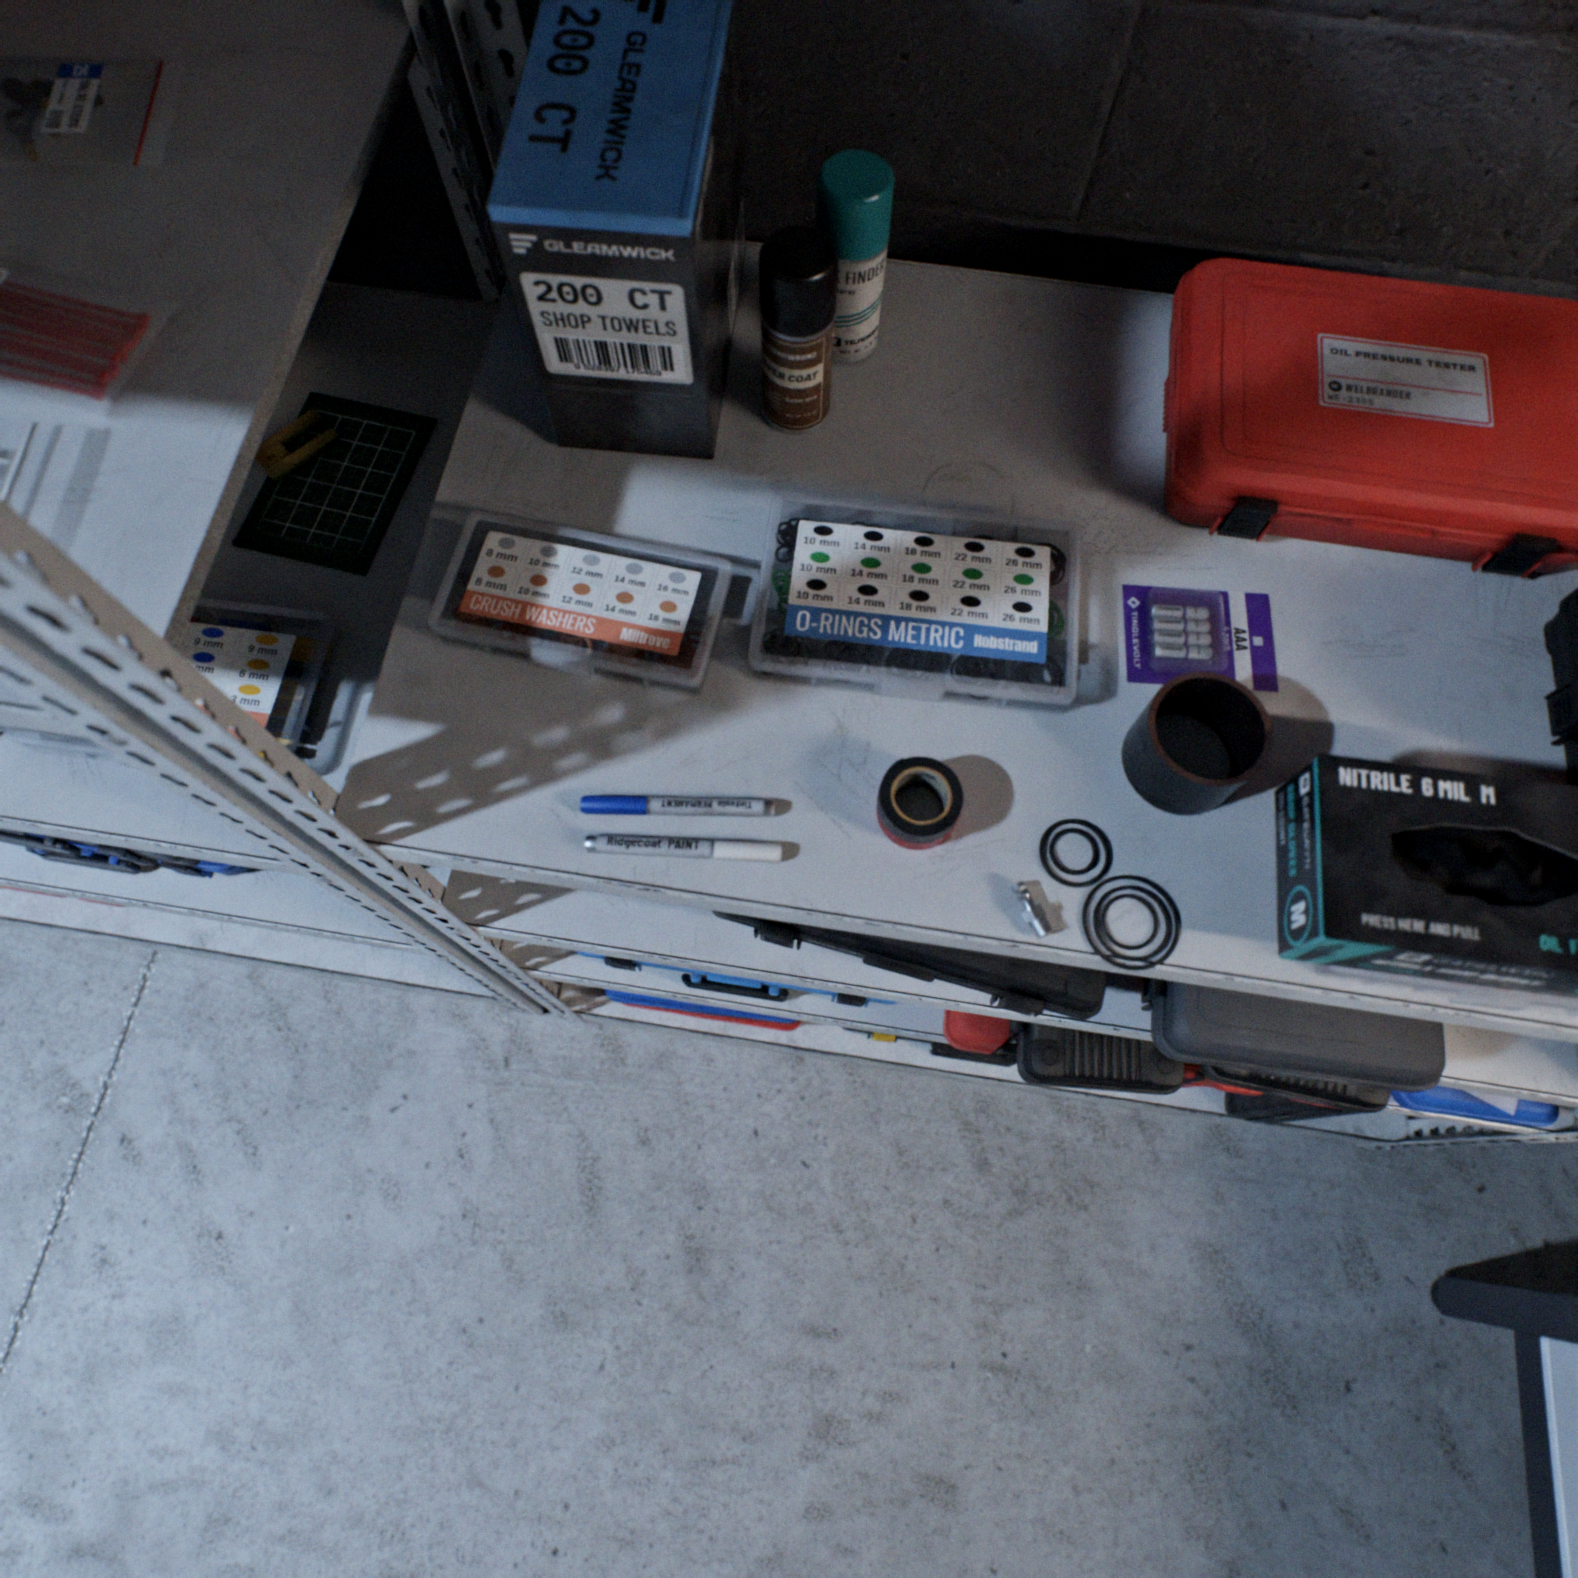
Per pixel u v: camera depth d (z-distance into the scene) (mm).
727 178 806
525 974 1238
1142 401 913
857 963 1012
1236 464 797
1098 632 835
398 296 1098
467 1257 1505
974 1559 1380
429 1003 1628
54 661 533
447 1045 1607
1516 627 837
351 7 805
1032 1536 1389
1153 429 902
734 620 838
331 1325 1474
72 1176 1542
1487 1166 1548
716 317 821
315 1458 1419
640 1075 1592
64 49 788
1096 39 831
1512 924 646
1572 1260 1505
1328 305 848
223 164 749
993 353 930
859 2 833
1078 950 749
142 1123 1566
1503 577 853
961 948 778
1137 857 771
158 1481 1410
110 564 636
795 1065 1598
